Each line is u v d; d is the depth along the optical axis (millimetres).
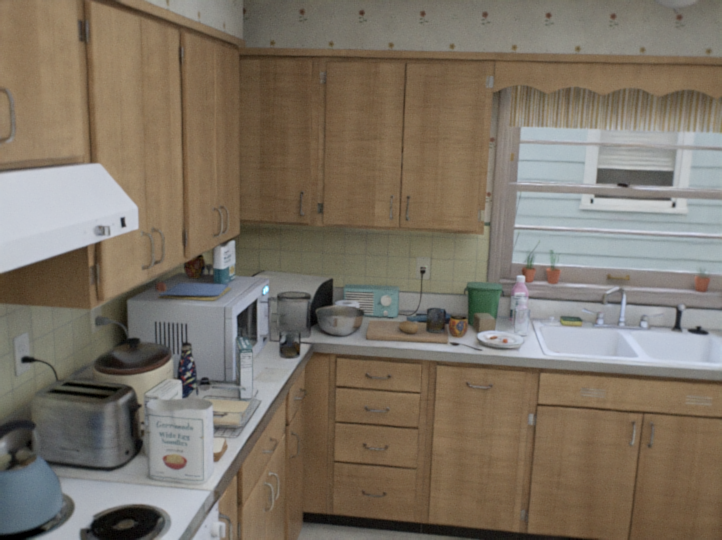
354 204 3233
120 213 1622
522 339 3126
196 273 2900
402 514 3196
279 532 2670
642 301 3479
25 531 1610
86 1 1661
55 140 1544
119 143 1837
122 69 1830
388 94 3119
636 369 2923
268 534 2497
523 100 3305
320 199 3268
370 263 3626
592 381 2971
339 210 3246
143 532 1617
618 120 3267
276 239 3663
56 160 1588
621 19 2949
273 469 2517
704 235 3463
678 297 3460
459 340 3175
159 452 1848
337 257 3642
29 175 1410
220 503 1925
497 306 3375
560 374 2984
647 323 3402
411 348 3040
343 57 3132
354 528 3335
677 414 2974
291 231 3645
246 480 2172
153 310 2534
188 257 2379
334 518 3347
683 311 3461
